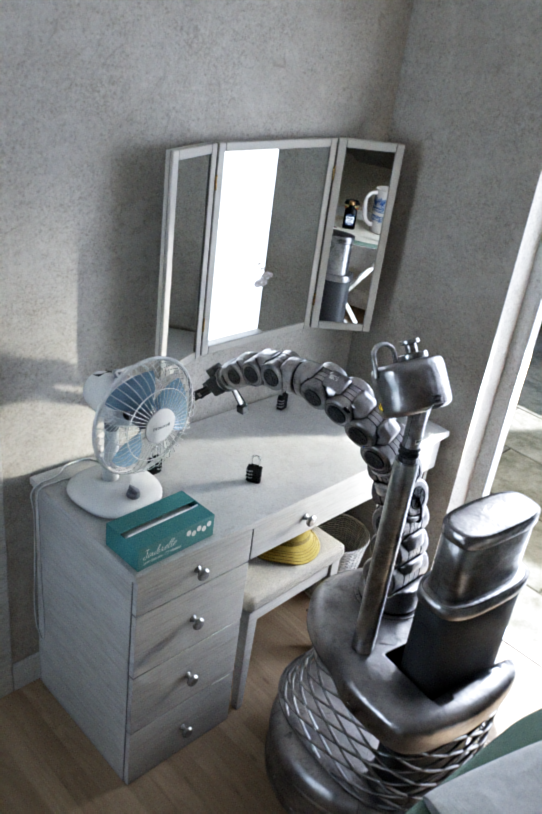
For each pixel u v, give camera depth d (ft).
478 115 7.378
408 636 5.844
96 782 6.969
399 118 8.012
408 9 7.568
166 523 6.034
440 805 3.797
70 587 6.772
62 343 6.419
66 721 7.485
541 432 13.961
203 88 6.321
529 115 7.024
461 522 5.362
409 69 7.787
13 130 5.390
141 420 5.940
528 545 10.914
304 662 6.924
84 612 6.691
